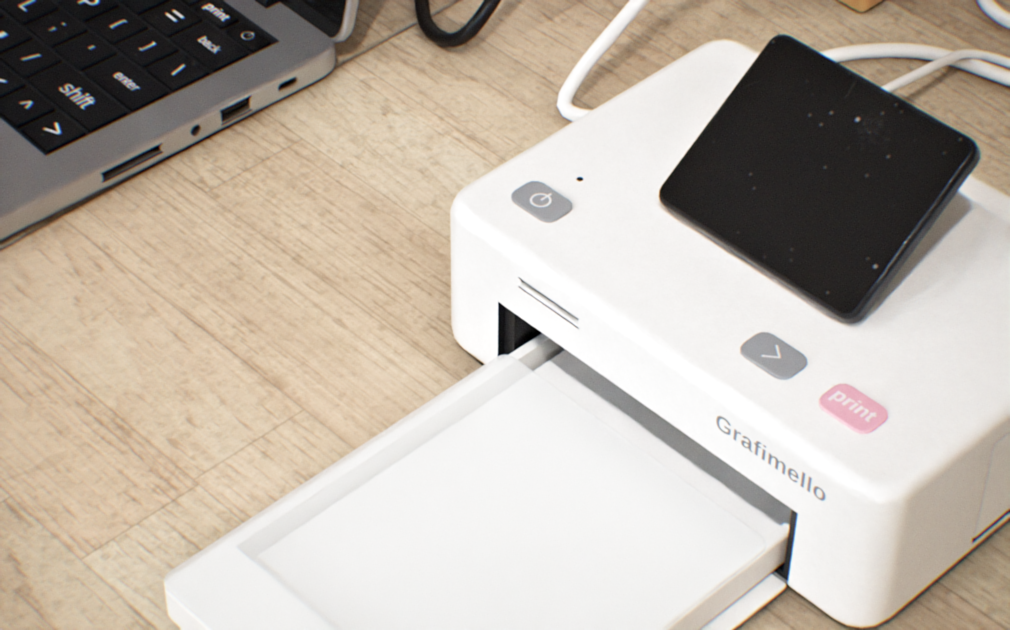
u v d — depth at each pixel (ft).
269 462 2.381
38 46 2.836
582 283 2.285
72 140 2.705
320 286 2.580
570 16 2.964
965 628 2.231
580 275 2.294
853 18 2.969
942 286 2.288
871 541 2.126
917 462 2.111
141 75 2.795
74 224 2.653
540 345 2.426
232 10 2.903
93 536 2.304
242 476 2.366
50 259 2.608
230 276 2.591
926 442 2.130
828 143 2.292
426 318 2.544
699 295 2.274
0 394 2.449
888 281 2.231
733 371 2.196
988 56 2.872
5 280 2.581
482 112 2.815
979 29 2.954
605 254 2.317
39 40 2.852
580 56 2.901
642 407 2.391
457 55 2.900
